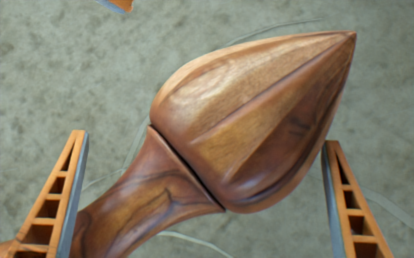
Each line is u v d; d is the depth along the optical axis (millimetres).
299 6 439
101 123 443
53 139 446
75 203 265
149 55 447
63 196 260
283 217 417
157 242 424
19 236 245
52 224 249
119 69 448
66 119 447
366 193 412
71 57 455
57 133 446
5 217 441
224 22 444
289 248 413
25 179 444
